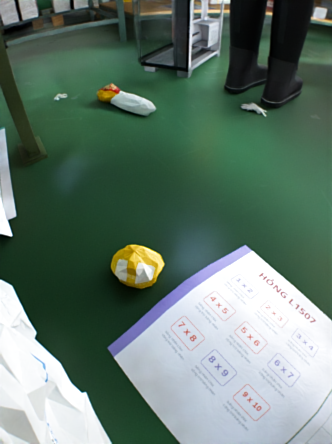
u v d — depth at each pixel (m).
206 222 0.526
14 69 1.300
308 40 1.786
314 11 1.794
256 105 0.835
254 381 0.298
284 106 0.874
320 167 0.643
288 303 0.394
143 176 0.619
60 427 0.212
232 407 0.288
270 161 0.655
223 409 0.290
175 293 0.384
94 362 0.355
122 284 0.441
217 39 1.209
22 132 0.607
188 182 0.603
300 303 0.398
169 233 0.510
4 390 0.156
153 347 0.353
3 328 0.209
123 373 0.346
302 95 0.954
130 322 0.397
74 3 2.211
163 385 0.325
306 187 0.591
